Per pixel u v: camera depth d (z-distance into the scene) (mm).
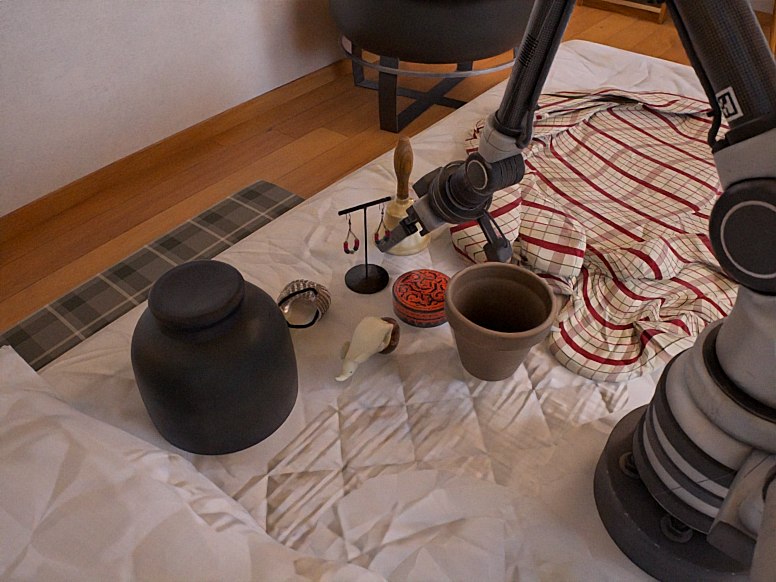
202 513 346
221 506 353
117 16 1746
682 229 858
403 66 2727
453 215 662
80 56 1710
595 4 3437
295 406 633
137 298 1540
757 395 385
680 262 775
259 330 555
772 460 387
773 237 343
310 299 757
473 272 651
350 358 639
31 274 1628
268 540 354
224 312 525
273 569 320
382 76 2095
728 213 366
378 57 2787
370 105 2411
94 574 316
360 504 548
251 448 594
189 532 333
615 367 661
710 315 713
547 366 672
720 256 383
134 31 1811
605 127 1101
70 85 1725
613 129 1096
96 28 1711
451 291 625
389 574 499
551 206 859
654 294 742
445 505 547
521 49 498
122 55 1815
